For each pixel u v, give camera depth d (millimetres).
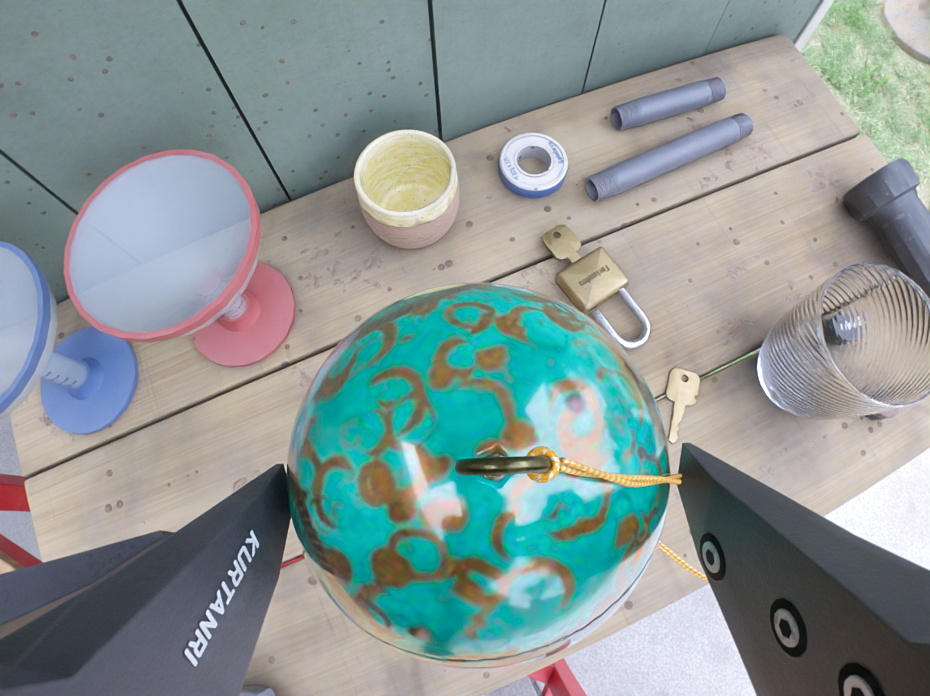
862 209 379
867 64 1521
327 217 408
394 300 389
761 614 76
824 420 361
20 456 361
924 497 1155
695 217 405
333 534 83
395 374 84
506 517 75
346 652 326
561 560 77
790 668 69
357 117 368
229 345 376
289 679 321
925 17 1478
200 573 76
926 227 354
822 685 62
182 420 367
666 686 1065
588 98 436
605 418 83
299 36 288
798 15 450
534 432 78
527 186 396
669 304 386
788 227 402
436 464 76
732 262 394
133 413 369
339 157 399
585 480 78
